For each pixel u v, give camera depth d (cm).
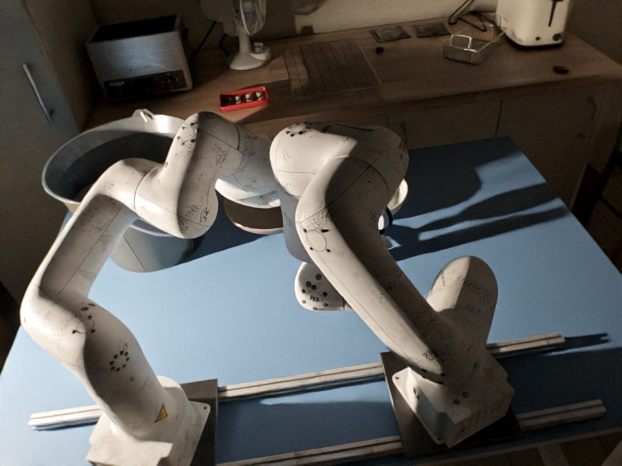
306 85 141.9
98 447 65.8
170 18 147.7
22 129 132.7
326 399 79.5
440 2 177.0
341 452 71.1
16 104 127.8
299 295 70.2
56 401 83.1
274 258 105.1
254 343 89.0
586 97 145.8
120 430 65.3
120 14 163.8
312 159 53.6
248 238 110.7
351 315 91.9
